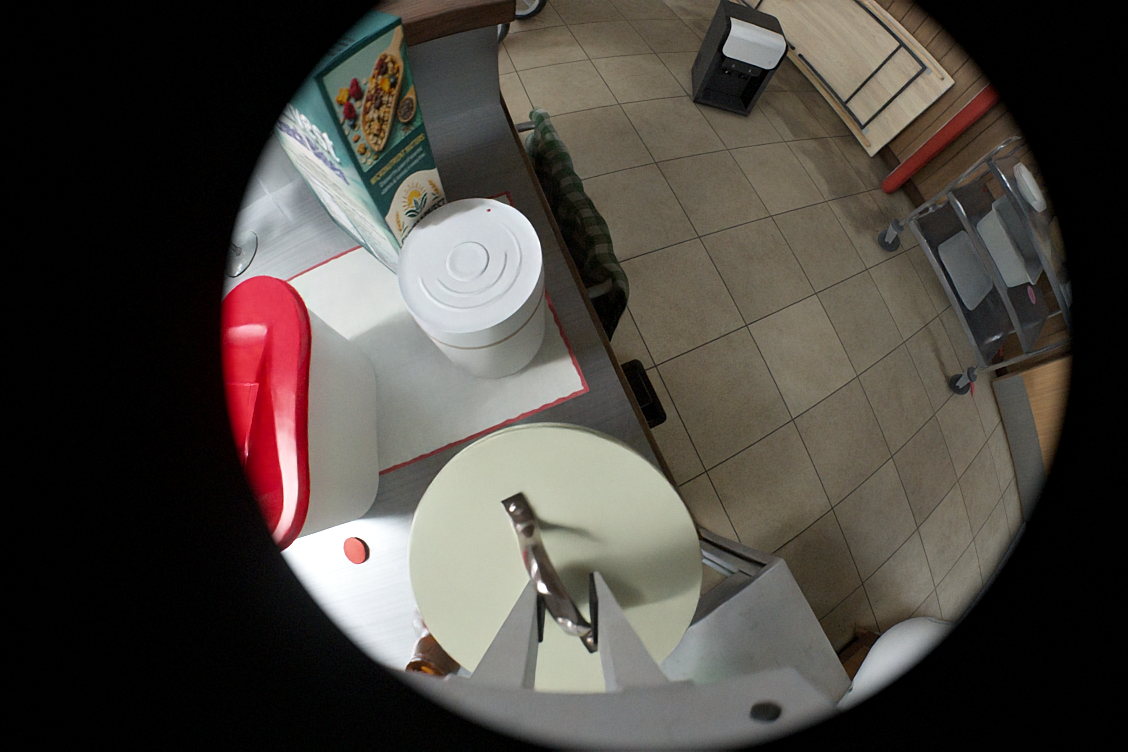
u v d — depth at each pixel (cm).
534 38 177.9
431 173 24.7
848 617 123.6
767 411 142.4
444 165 44.0
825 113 212.9
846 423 148.9
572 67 175.1
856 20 173.5
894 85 175.8
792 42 218.3
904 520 142.1
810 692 5.6
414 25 29.6
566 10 192.8
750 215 168.4
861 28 173.9
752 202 171.2
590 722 5.0
